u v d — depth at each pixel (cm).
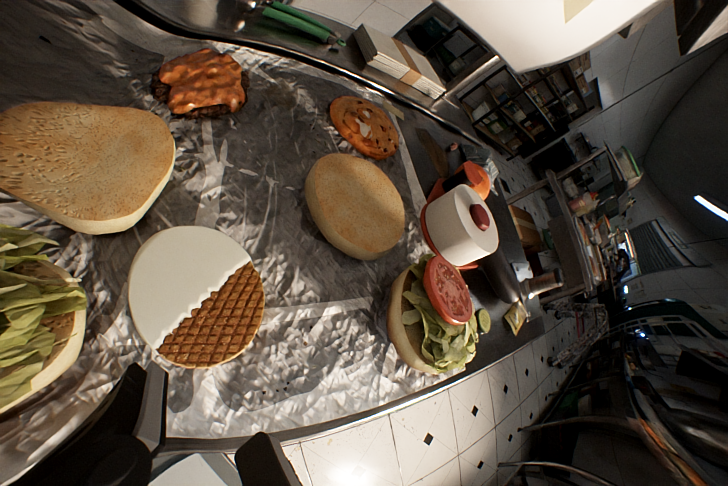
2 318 8.6
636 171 99.7
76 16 17.9
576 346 222.6
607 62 237.7
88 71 16.7
